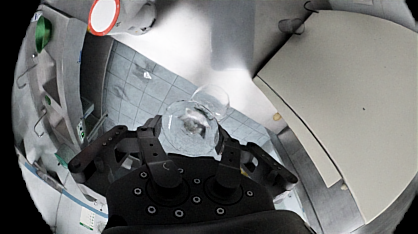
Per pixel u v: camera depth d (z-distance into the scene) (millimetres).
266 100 601
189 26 354
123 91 1246
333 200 298
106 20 132
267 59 470
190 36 378
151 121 97
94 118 1167
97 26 130
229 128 1903
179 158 64
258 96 579
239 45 423
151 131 80
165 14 308
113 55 947
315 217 313
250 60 466
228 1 314
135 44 346
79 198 593
